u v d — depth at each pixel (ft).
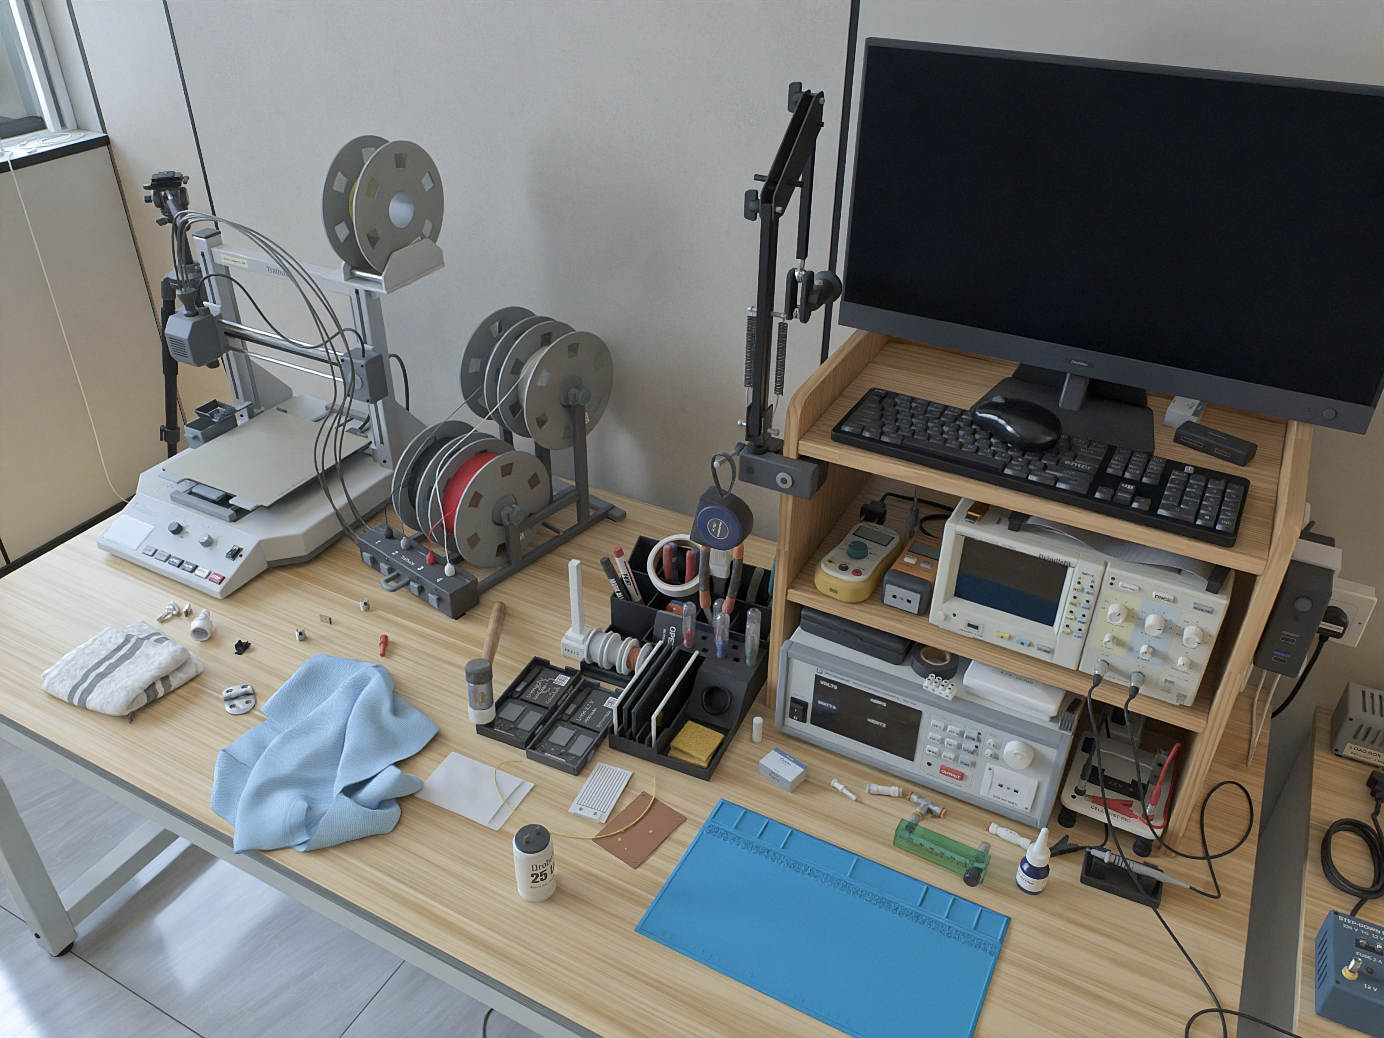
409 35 5.761
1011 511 4.150
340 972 6.554
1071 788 4.394
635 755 4.710
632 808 4.475
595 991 3.791
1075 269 4.075
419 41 5.749
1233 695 3.818
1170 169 3.756
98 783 4.844
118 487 10.480
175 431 8.782
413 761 4.694
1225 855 4.299
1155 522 3.668
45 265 9.249
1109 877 4.191
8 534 9.603
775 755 4.639
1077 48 4.275
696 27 4.981
